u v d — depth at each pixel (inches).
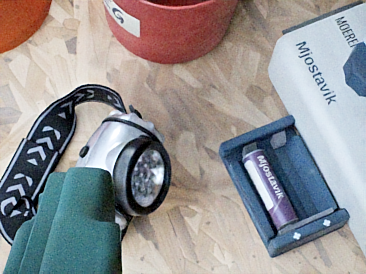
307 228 23.89
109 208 6.99
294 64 24.25
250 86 26.08
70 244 6.10
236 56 26.37
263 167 24.31
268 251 24.30
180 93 25.87
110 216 7.04
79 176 7.01
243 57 26.37
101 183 6.99
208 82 26.04
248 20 26.78
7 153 24.97
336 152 23.58
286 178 24.85
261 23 26.77
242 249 24.47
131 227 24.48
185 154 25.27
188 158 25.24
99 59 26.07
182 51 25.33
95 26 26.41
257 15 26.85
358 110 23.83
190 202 24.82
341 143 23.53
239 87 26.05
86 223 6.36
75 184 6.89
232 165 24.70
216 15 23.98
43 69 25.86
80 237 6.19
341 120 23.71
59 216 6.47
